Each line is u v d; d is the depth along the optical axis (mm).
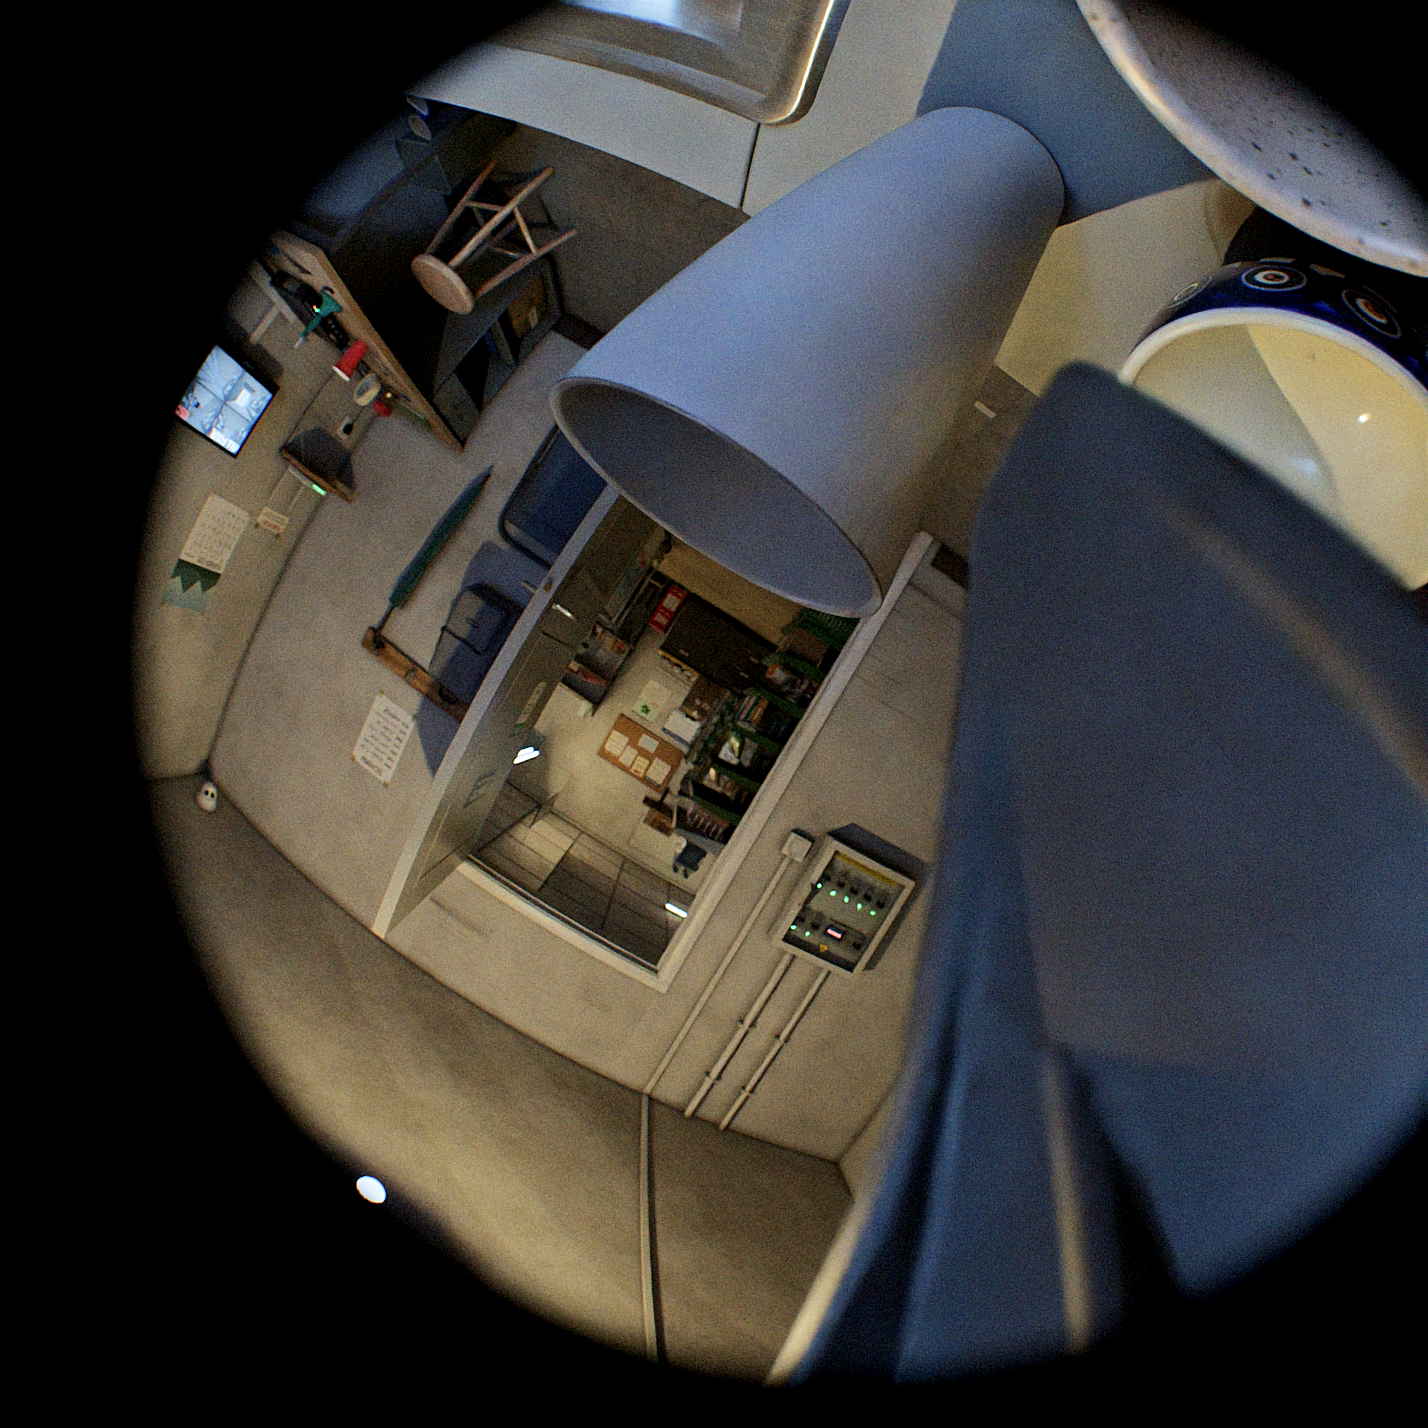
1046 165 145
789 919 2297
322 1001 1336
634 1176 1602
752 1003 2346
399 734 2051
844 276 111
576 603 1758
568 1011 2150
